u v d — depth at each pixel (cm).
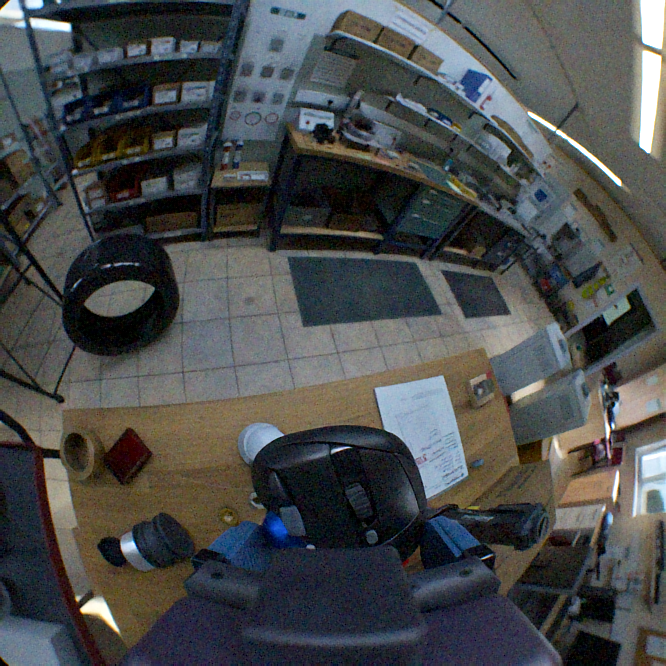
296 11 35.2
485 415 61.2
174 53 28.3
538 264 380.7
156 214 128.1
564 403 100.1
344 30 46.0
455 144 153.5
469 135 142.2
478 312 226.6
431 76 76.1
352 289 176.0
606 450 139.8
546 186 294.3
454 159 171.2
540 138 129.8
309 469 8.3
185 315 123.5
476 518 20.3
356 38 50.7
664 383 112.0
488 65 132.0
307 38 54.2
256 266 156.9
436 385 58.6
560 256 301.6
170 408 35.6
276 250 169.4
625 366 205.3
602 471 157.7
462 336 199.0
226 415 39.6
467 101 93.3
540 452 123.7
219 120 93.8
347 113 110.9
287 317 147.9
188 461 32.6
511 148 151.3
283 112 106.9
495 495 43.1
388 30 46.3
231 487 33.5
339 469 8.5
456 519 22.5
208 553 5.4
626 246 177.2
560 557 52.7
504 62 96.7
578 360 236.1
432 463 48.0
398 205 170.6
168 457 31.2
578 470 195.8
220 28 33.7
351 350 153.3
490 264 302.5
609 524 61.8
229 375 119.6
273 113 102.6
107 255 54.3
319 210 151.9
